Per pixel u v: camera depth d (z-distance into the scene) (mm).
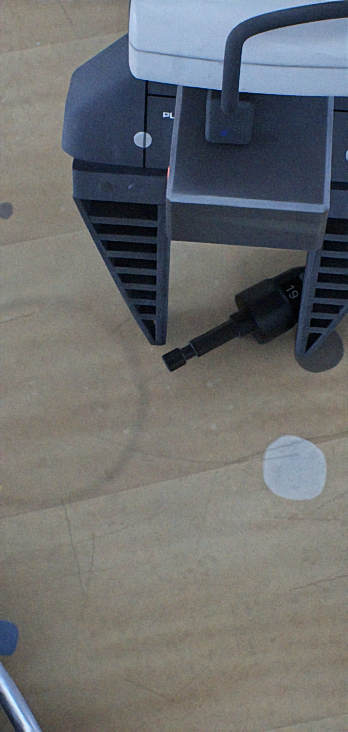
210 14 301
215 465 502
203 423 504
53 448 504
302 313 478
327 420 504
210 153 336
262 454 503
